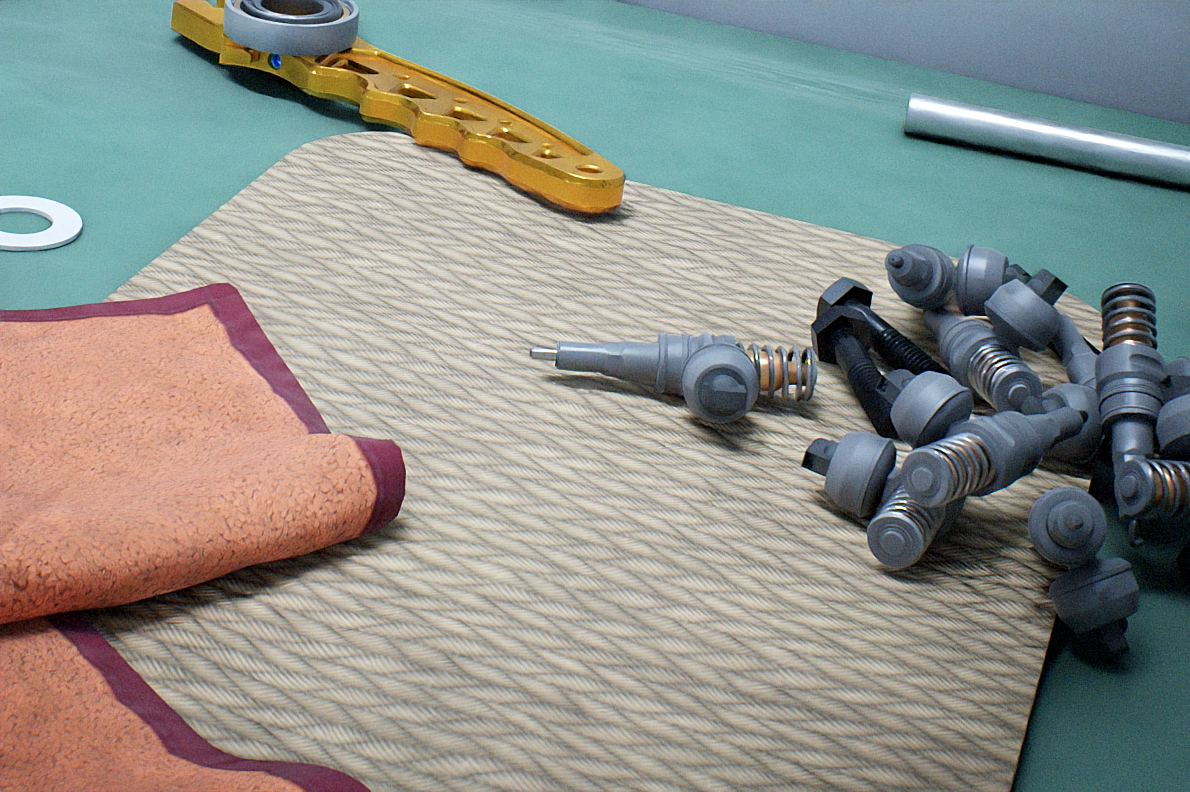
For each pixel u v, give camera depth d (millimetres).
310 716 342
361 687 350
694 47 639
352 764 333
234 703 343
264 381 425
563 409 435
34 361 419
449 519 395
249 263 476
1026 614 388
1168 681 383
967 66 648
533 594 378
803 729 352
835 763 345
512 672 357
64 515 360
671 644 369
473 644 363
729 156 570
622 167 556
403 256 487
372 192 515
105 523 358
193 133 547
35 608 344
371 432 419
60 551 348
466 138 530
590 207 511
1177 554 421
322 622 364
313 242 489
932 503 389
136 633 356
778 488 417
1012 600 391
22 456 389
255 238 488
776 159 572
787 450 430
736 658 367
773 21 662
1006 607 389
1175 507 402
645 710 352
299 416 412
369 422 423
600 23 649
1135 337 431
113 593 352
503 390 439
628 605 378
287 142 548
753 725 352
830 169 569
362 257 485
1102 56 635
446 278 480
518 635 367
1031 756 360
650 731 348
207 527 363
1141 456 416
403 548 386
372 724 342
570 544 392
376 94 549
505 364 449
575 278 487
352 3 585
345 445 387
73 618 353
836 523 408
